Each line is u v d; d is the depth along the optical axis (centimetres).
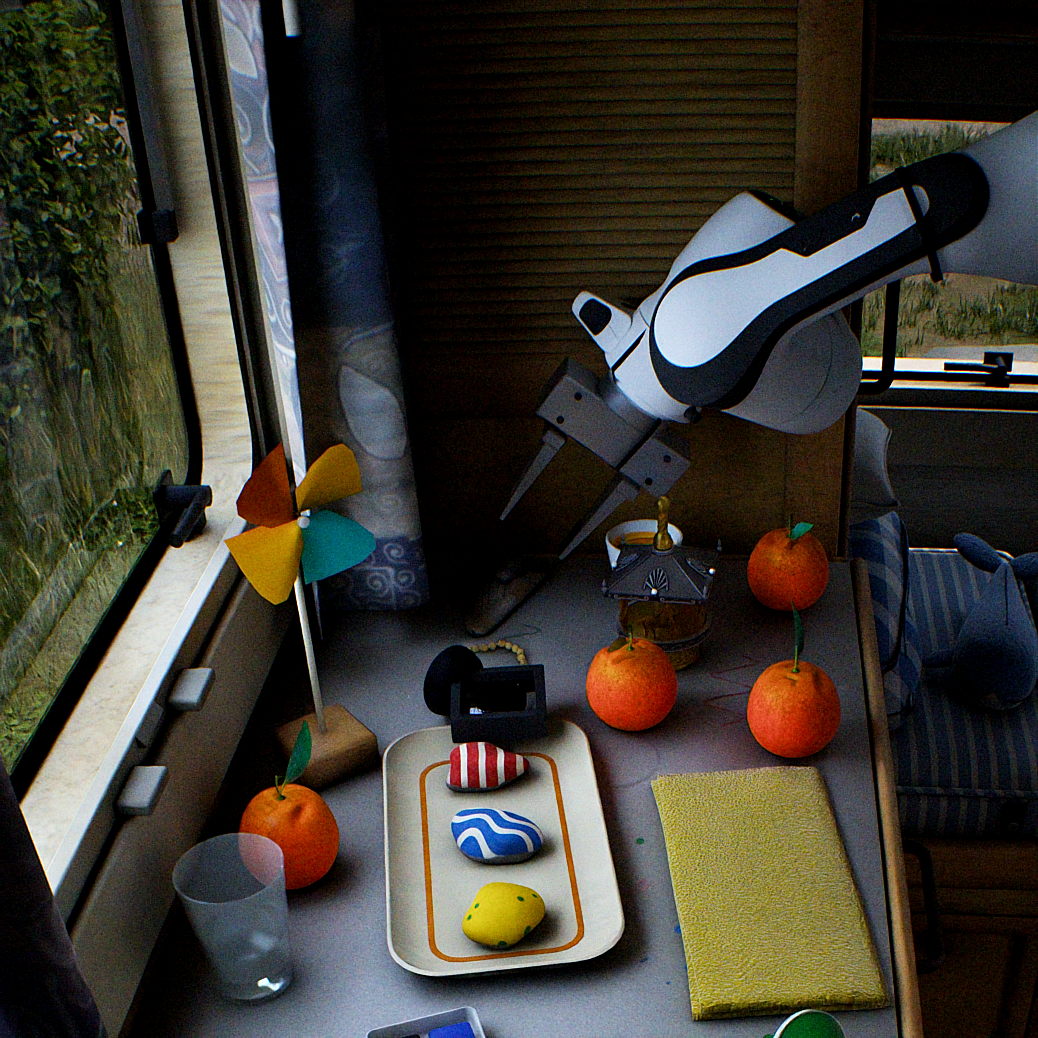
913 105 173.9
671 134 114.1
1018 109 172.6
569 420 119.3
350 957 99.4
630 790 110.6
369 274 105.1
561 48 110.2
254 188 99.7
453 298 125.0
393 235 118.7
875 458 156.0
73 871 85.0
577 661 123.4
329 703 120.9
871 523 169.6
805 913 98.7
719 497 135.4
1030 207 91.0
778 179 115.7
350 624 129.6
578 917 100.3
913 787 166.8
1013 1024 184.4
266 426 121.6
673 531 128.8
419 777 112.4
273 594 100.6
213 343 114.7
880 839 106.0
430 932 100.0
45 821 89.9
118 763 91.3
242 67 93.9
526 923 97.4
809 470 131.9
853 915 98.7
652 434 119.5
